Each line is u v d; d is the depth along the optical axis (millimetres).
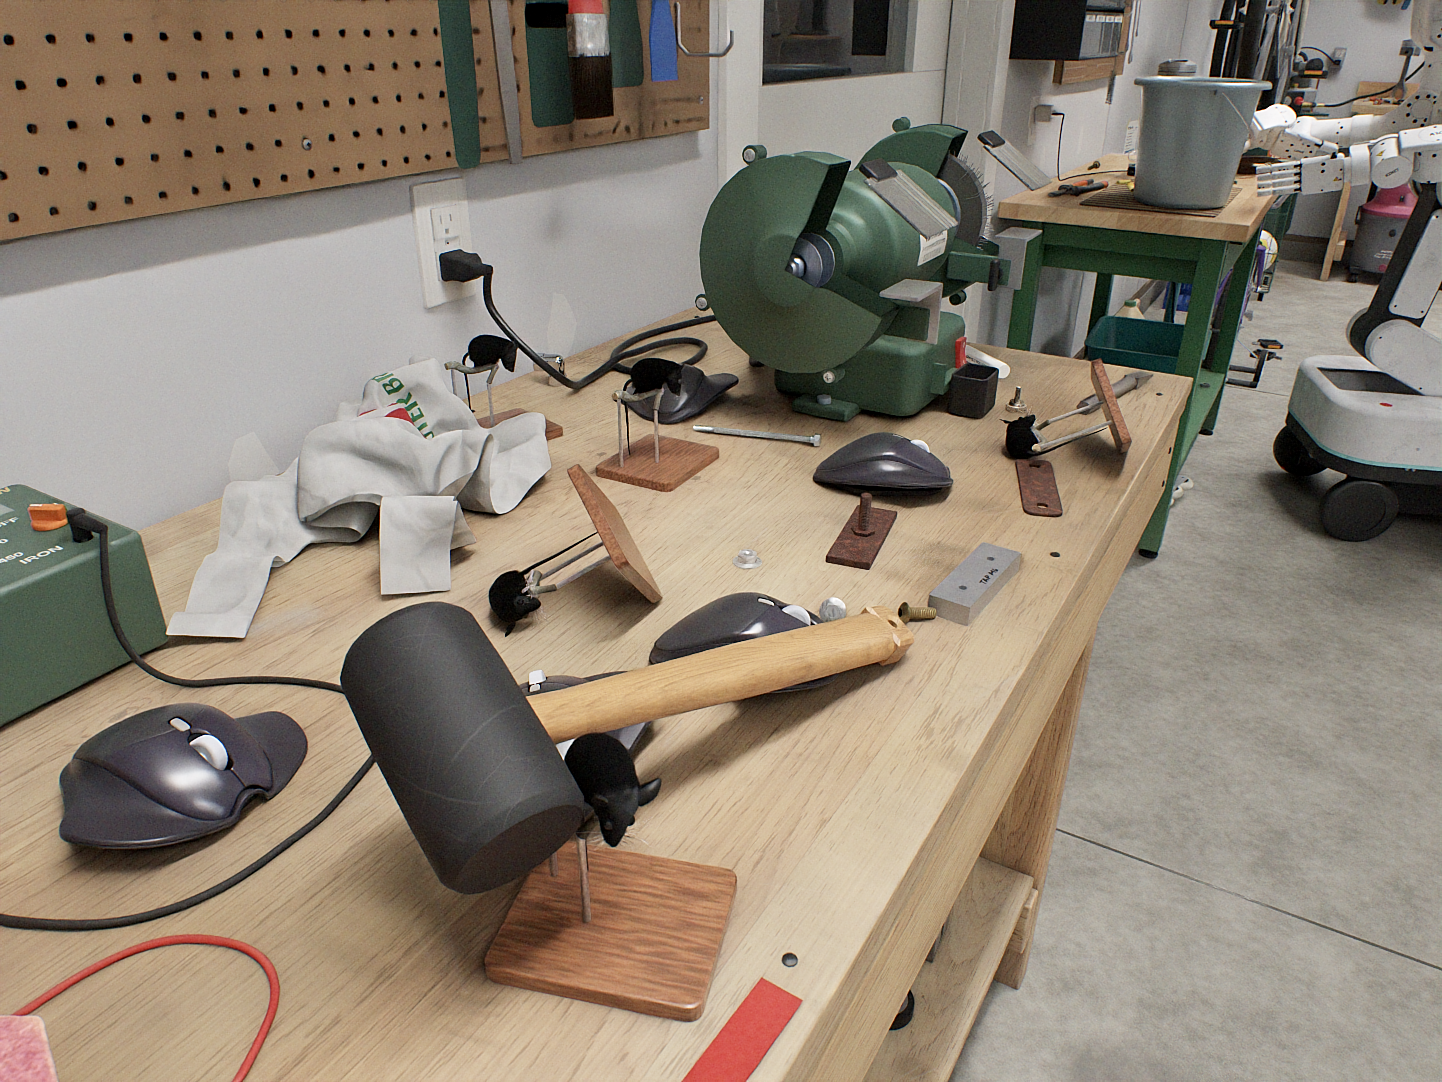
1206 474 3106
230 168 746
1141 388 1057
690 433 936
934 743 536
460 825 345
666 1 1059
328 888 444
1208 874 1644
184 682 574
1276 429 3455
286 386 862
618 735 509
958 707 564
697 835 475
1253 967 1480
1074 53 2211
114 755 469
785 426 953
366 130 841
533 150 1016
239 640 622
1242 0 4659
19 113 619
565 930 415
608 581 690
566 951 406
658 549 731
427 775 355
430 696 367
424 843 356
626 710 437
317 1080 363
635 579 612
